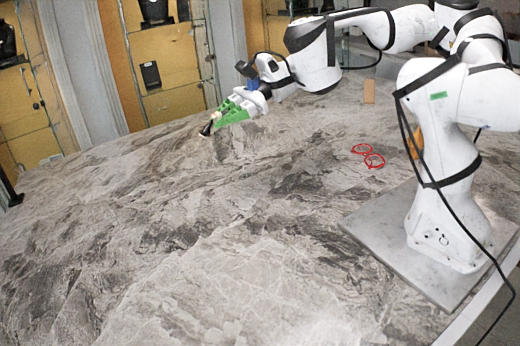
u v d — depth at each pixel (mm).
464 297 495
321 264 610
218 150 1054
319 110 1334
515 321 1165
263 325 486
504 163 900
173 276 578
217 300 531
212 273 590
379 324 478
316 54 633
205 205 790
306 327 482
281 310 514
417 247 605
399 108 542
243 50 1949
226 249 651
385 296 530
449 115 495
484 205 733
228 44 1893
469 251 539
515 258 570
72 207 768
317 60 640
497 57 480
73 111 1444
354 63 2542
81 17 1305
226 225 721
